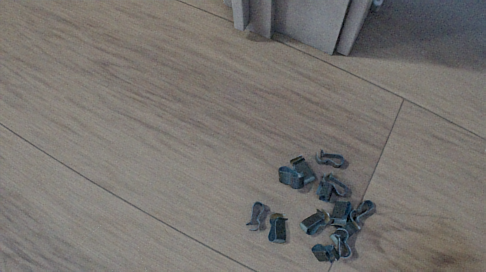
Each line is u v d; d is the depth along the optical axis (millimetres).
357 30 400
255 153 423
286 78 446
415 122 427
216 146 426
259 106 438
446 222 395
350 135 425
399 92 438
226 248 396
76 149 430
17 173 424
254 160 421
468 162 412
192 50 460
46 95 451
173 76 451
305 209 405
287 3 404
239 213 406
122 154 427
